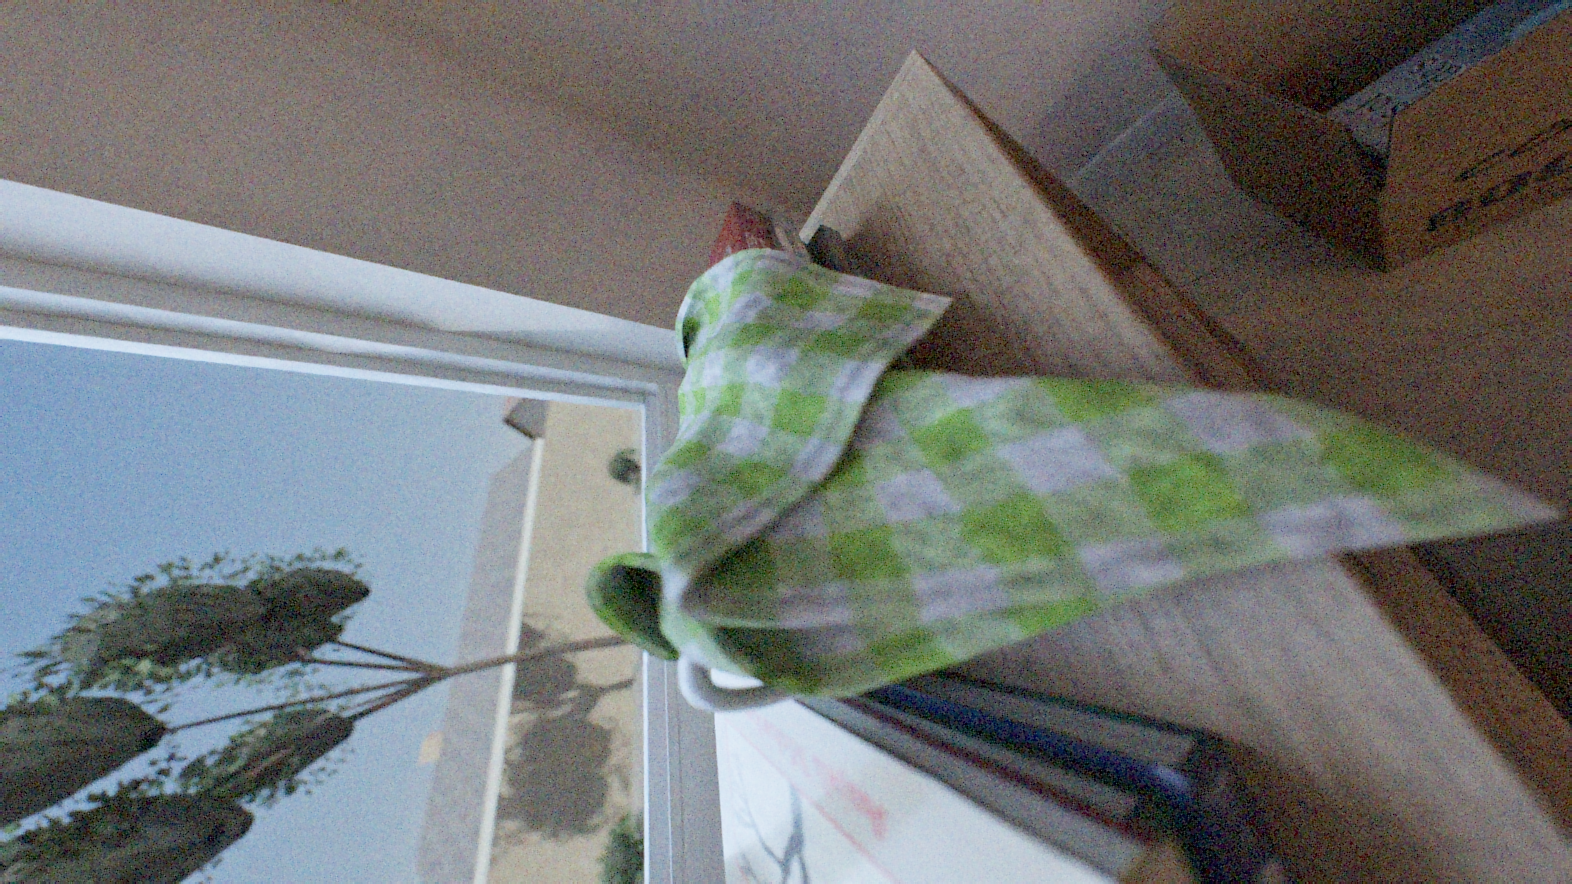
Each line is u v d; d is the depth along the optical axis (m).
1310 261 0.526
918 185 0.200
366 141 0.355
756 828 0.165
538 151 0.463
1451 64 0.384
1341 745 0.081
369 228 0.317
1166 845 0.064
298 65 0.358
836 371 0.129
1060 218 0.146
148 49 0.300
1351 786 0.080
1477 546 0.417
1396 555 0.250
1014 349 0.149
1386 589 0.253
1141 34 0.530
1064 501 0.093
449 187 0.375
